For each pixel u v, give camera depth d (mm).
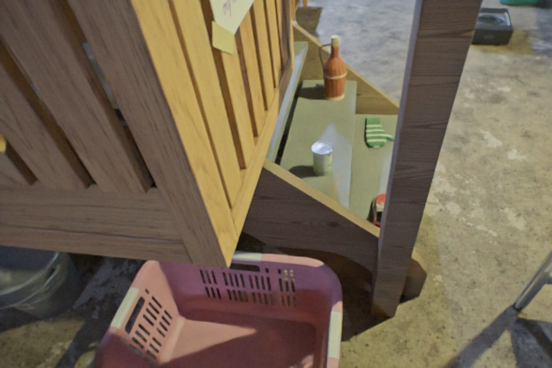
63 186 287
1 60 211
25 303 1246
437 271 1378
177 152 253
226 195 351
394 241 966
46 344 1297
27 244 391
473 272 1362
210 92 291
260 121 450
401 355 1170
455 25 562
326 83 1559
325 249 1197
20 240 387
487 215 1552
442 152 1873
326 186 1214
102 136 240
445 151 1877
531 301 1263
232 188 359
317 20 3378
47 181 286
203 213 298
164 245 345
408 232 930
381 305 1219
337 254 1206
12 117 241
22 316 1387
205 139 282
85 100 220
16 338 1324
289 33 592
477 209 1580
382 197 1362
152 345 1262
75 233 358
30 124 243
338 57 1489
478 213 1564
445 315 1252
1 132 268
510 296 1283
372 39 2966
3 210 352
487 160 1802
